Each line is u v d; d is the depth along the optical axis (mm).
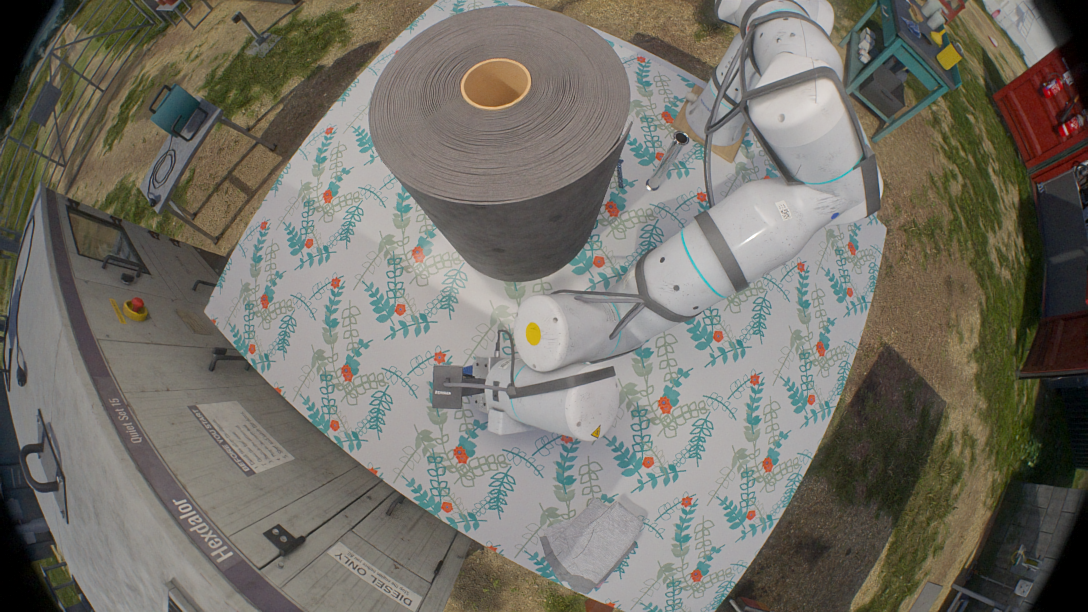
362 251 748
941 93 1068
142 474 319
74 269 447
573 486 678
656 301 430
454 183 349
